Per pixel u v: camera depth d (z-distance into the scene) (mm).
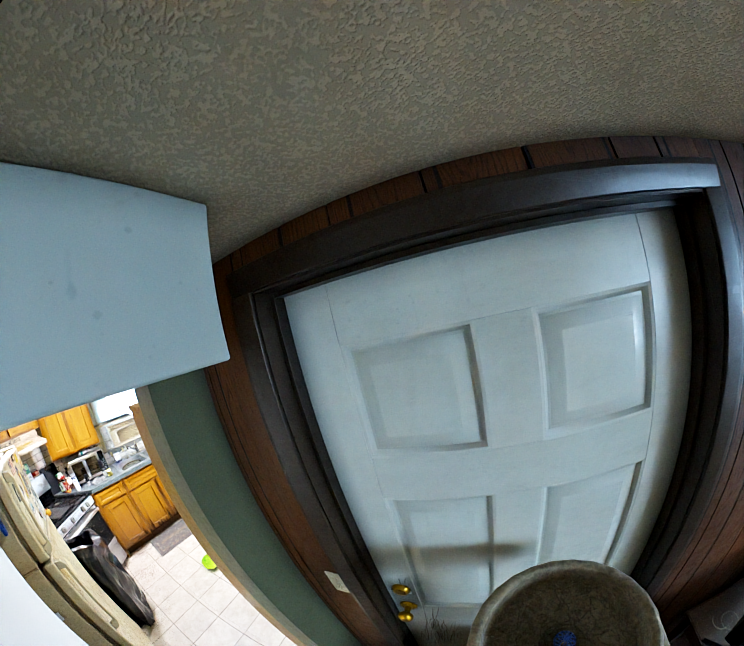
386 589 537
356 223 329
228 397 476
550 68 119
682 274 250
